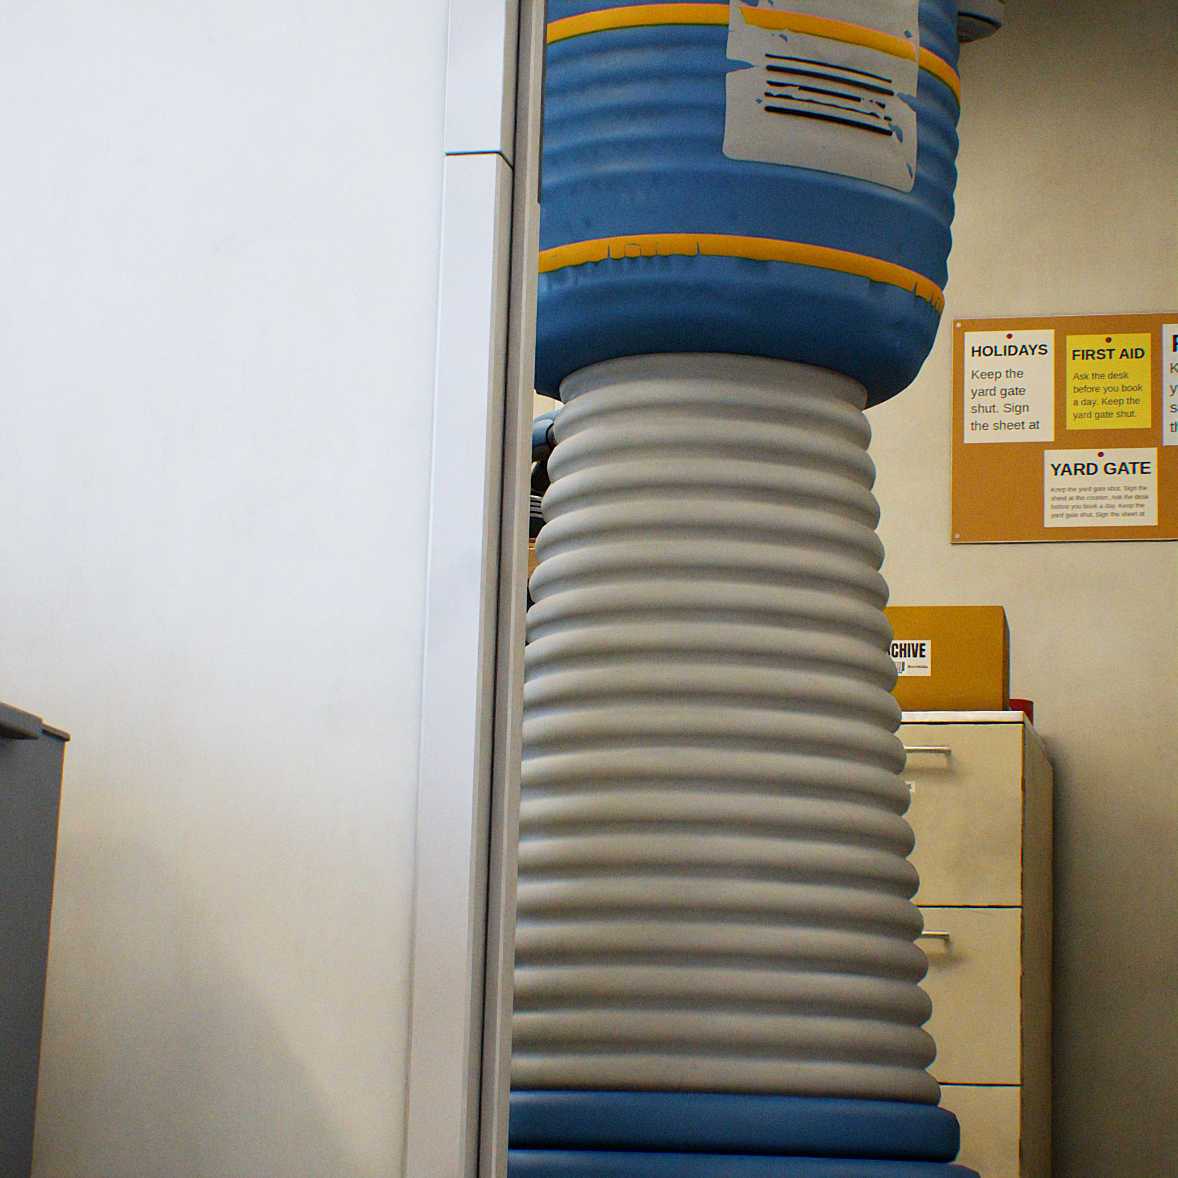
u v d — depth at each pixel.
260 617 2.160
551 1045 2.949
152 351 2.216
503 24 2.198
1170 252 6.479
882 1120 2.919
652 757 2.986
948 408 6.516
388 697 2.129
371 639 2.140
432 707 2.113
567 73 3.119
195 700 2.158
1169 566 6.354
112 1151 2.109
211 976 2.118
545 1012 2.966
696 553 3.041
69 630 2.188
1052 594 6.394
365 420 2.171
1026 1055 5.702
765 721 2.999
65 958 2.142
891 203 3.128
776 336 3.085
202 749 2.150
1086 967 6.235
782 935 2.940
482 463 2.138
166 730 2.159
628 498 3.093
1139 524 6.377
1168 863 6.240
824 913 2.967
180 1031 2.115
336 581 2.153
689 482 3.066
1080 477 6.422
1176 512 6.366
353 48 2.228
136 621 2.179
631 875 2.968
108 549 2.194
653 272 3.059
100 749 2.166
